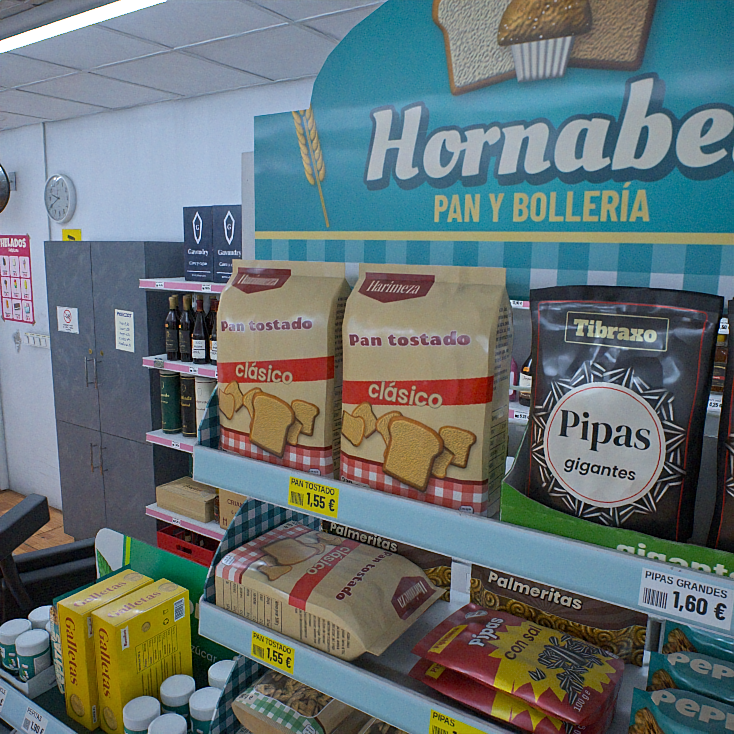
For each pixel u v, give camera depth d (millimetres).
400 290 578
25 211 4286
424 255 628
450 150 599
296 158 696
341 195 671
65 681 1020
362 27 631
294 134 693
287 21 2177
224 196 3283
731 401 434
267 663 678
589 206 538
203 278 2951
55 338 3762
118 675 952
